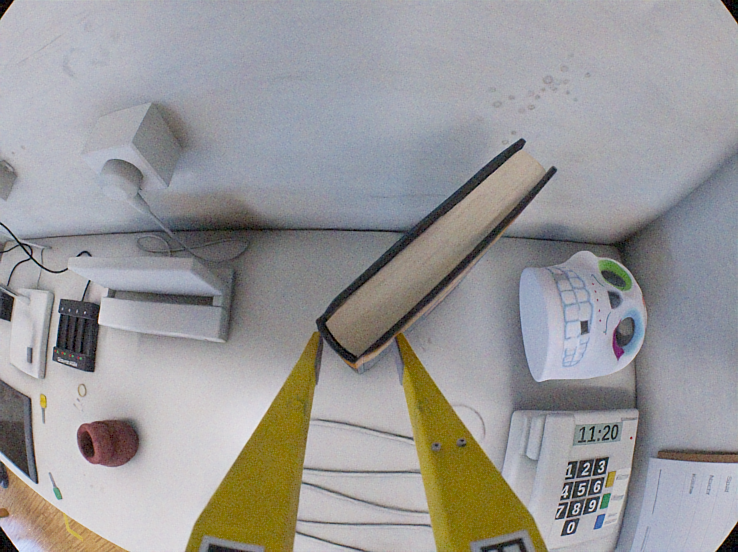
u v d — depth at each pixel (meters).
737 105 0.112
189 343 0.364
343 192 0.335
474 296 0.388
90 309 0.349
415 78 0.193
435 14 0.143
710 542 0.091
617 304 0.385
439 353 0.366
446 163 0.282
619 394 0.343
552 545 0.251
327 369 0.360
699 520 0.131
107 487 0.288
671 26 0.093
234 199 0.345
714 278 0.220
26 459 0.265
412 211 0.369
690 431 0.218
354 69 0.188
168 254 0.395
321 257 0.402
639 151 0.220
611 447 0.290
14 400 0.299
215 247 0.405
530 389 0.351
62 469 0.283
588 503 0.264
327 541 0.289
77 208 0.334
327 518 0.302
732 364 0.175
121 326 0.338
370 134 0.250
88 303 0.351
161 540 0.271
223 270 0.382
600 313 0.247
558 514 0.264
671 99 0.150
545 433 0.269
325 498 0.310
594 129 0.211
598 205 0.321
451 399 0.349
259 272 0.395
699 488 0.159
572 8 0.117
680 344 0.271
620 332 0.325
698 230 0.246
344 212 0.376
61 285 0.383
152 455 0.314
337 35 0.161
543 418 0.281
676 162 0.216
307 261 0.400
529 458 0.293
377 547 0.289
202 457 0.319
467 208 0.163
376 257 0.403
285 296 0.386
